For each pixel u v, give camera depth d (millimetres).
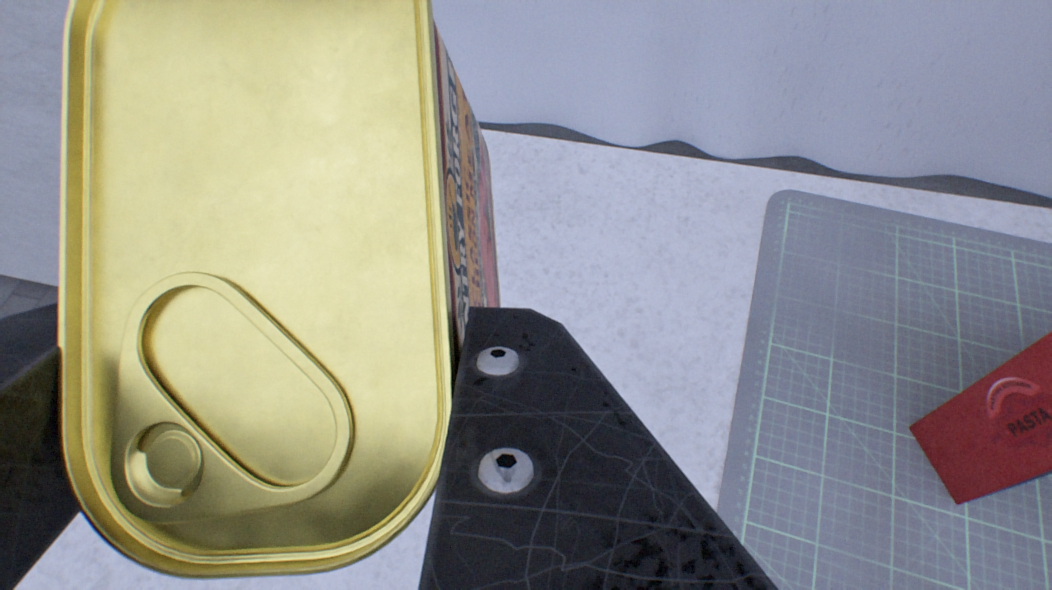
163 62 91
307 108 88
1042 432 337
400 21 89
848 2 469
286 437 83
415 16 89
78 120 90
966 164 574
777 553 411
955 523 414
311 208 87
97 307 87
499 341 87
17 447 77
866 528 416
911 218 559
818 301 516
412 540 430
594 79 578
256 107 89
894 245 543
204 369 85
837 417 460
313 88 89
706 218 574
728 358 494
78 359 86
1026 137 530
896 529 415
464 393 76
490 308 96
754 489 435
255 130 89
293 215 87
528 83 613
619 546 55
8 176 1155
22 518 78
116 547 80
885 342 492
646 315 520
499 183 613
